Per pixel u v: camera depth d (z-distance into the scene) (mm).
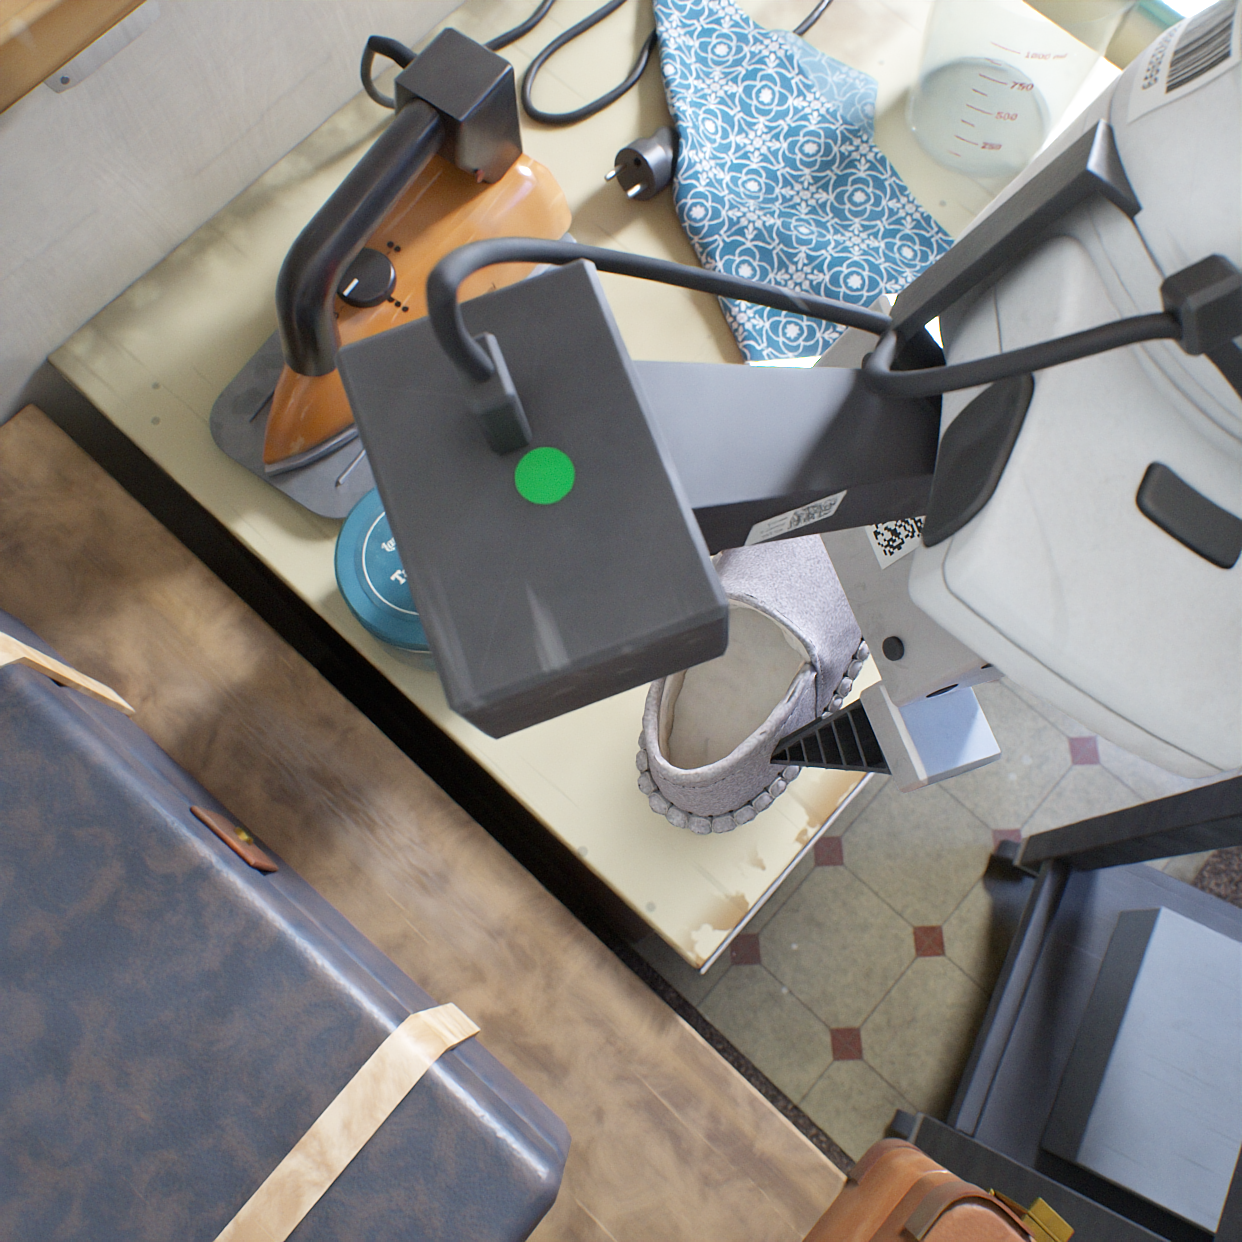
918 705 305
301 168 799
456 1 835
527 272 747
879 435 223
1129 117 196
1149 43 838
